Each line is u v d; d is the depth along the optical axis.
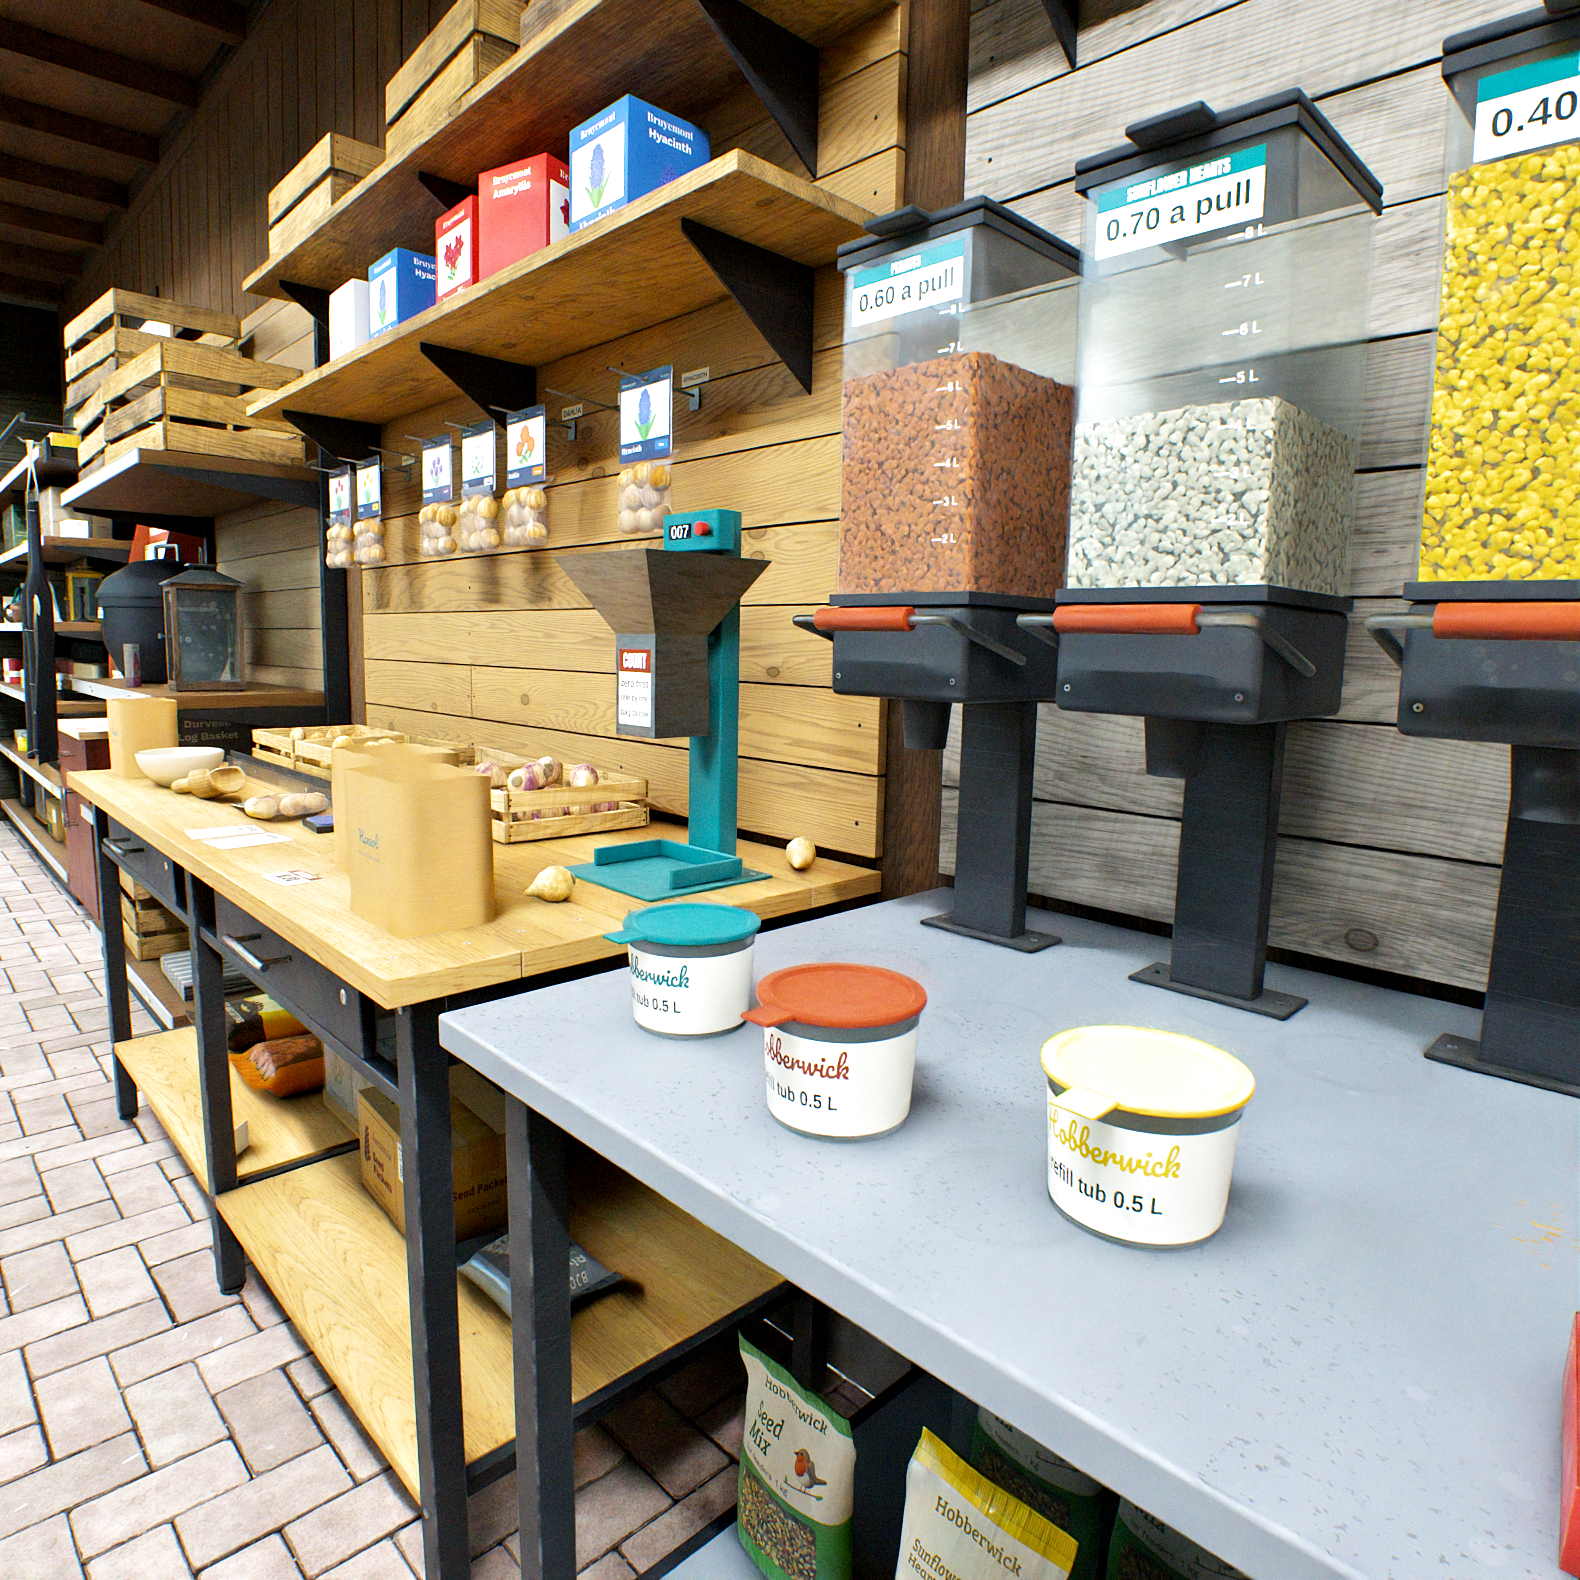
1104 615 0.737
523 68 1.418
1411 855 0.925
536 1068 0.744
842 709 1.431
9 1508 1.256
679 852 1.439
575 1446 1.412
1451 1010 0.898
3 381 5.689
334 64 2.620
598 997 0.896
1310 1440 0.398
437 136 1.619
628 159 1.342
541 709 2.031
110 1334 1.599
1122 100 1.060
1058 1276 0.507
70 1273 1.750
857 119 1.325
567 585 1.928
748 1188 0.586
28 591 3.187
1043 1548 0.789
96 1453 1.356
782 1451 0.967
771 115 1.323
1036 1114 0.687
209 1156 1.677
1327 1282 0.502
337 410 2.336
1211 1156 0.520
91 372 2.980
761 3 1.262
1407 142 0.874
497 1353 1.322
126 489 2.868
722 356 1.558
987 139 1.185
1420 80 0.861
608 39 1.345
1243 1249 0.531
